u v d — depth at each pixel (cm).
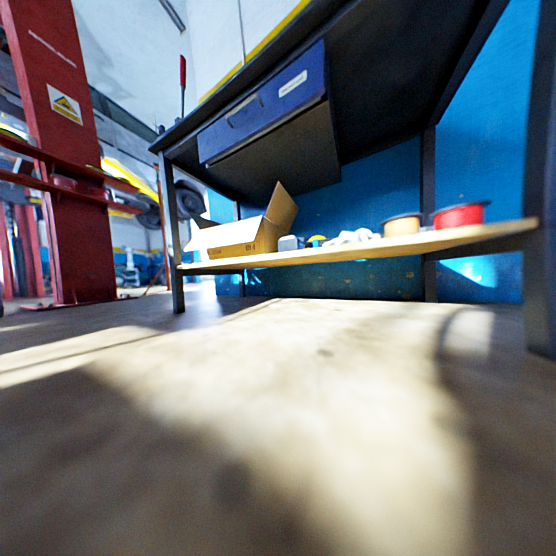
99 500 14.0
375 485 13.3
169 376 28.9
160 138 73.1
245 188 87.3
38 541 12.5
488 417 18.7
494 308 60.6
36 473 16.6
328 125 53.6
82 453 17.7
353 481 13.5
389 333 41.4
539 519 12.0
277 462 15.0
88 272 148.2
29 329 71.4
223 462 15.3
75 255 142.8
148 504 13.3
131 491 14.2
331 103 53.1
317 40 44.0
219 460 15.5
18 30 132.9
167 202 79.1
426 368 27.1
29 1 138.8
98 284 152.9
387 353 31.9
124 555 11.3
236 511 12.4
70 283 139.9
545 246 28.2
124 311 97.3
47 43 142.7
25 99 139.3
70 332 61.8
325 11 41.7
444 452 15.4
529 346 31.5
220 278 147.2
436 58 52.3
